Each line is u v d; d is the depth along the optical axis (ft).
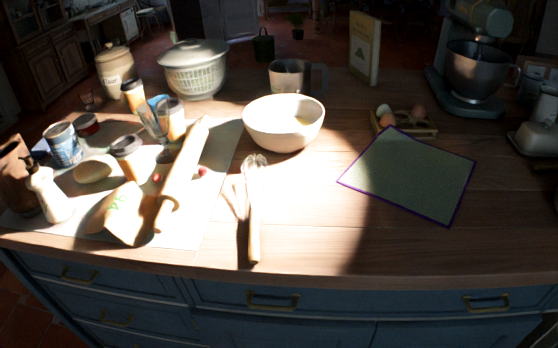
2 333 4.432
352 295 2.216
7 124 11.266
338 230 2.045
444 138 2.745
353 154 2.646
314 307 2.380
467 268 1.720
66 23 11.950
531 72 3.345
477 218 2.002
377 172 2.434
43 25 10.939
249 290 2.316
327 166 2.549
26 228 2.224
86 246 2.061
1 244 2.231
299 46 14.352
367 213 2.136
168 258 1.960
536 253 1.718
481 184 2.251
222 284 2.320
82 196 2.483
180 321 2.889
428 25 15.158
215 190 2.426
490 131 2.795
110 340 3.741
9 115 10.956
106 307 3.001
